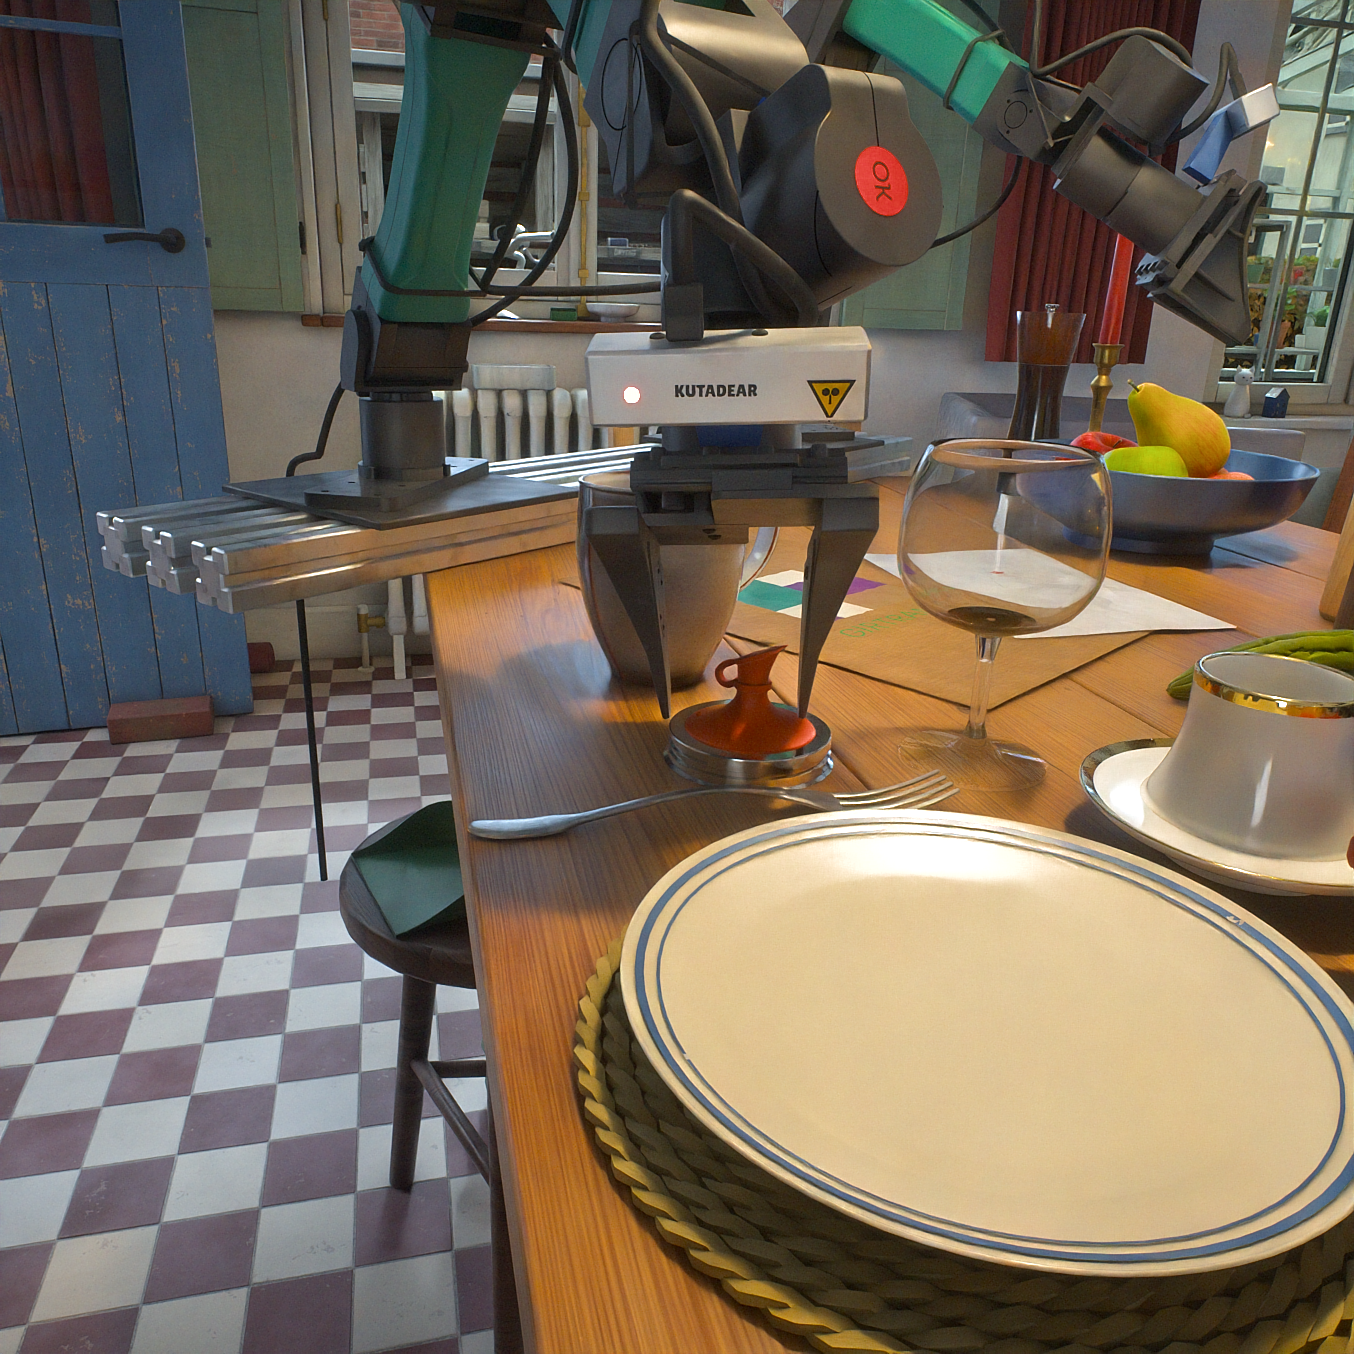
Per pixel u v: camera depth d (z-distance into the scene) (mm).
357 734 2409
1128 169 874
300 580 695
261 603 677
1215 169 880
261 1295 1070
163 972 1561
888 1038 286
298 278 2520
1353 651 563
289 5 2386
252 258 2482
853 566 416
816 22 1007
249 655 2723
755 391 343
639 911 317
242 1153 1243
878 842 374
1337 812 375
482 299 2864
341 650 2892
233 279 2485
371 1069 1383
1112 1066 278
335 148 2634
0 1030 1430
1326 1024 283
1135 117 848
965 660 621
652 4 388
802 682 461
